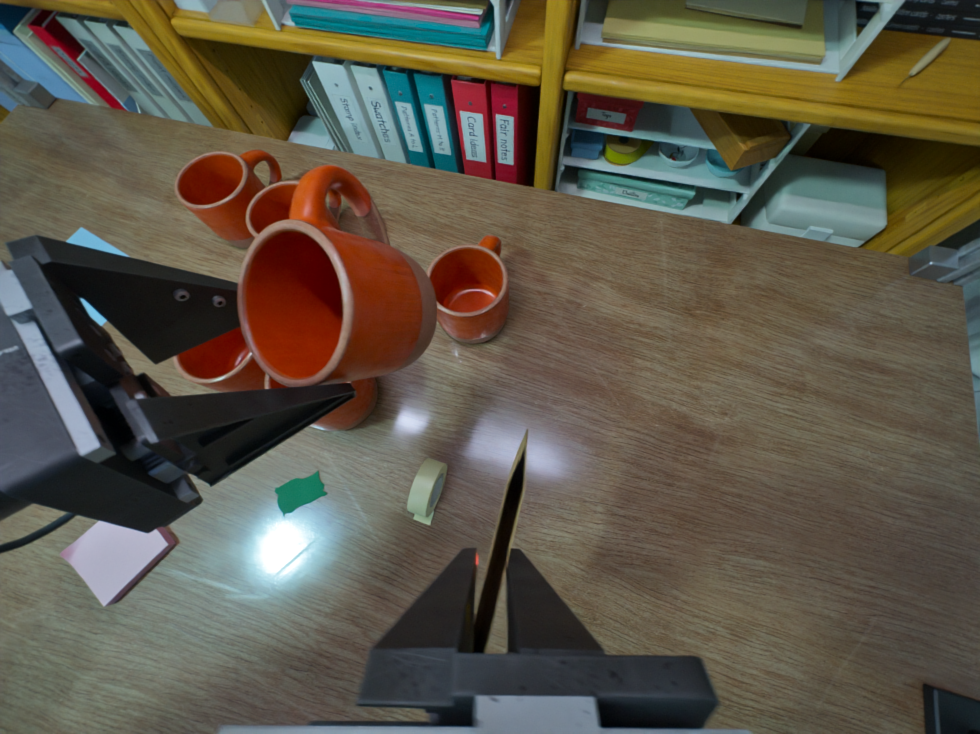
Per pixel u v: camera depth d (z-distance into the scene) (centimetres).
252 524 40.4
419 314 22.8
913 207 60.1
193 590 38.7
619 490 40.0
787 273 47.2
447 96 58.7
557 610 10.4
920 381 42.3
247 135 58.2
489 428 42.6
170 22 56.8
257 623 37.5
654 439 41.5
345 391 20.5
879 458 40.0
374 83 58.3
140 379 17.5
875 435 40.7
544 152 60.2
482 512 39.9
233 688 35.9
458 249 40.6
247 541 39.9
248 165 47.2
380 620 37.1
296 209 20.3
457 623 9.4
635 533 38.6
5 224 54.6
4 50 74.5
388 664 8.0
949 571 36.5
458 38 50.4
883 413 41.4
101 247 52.6
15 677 36.9
